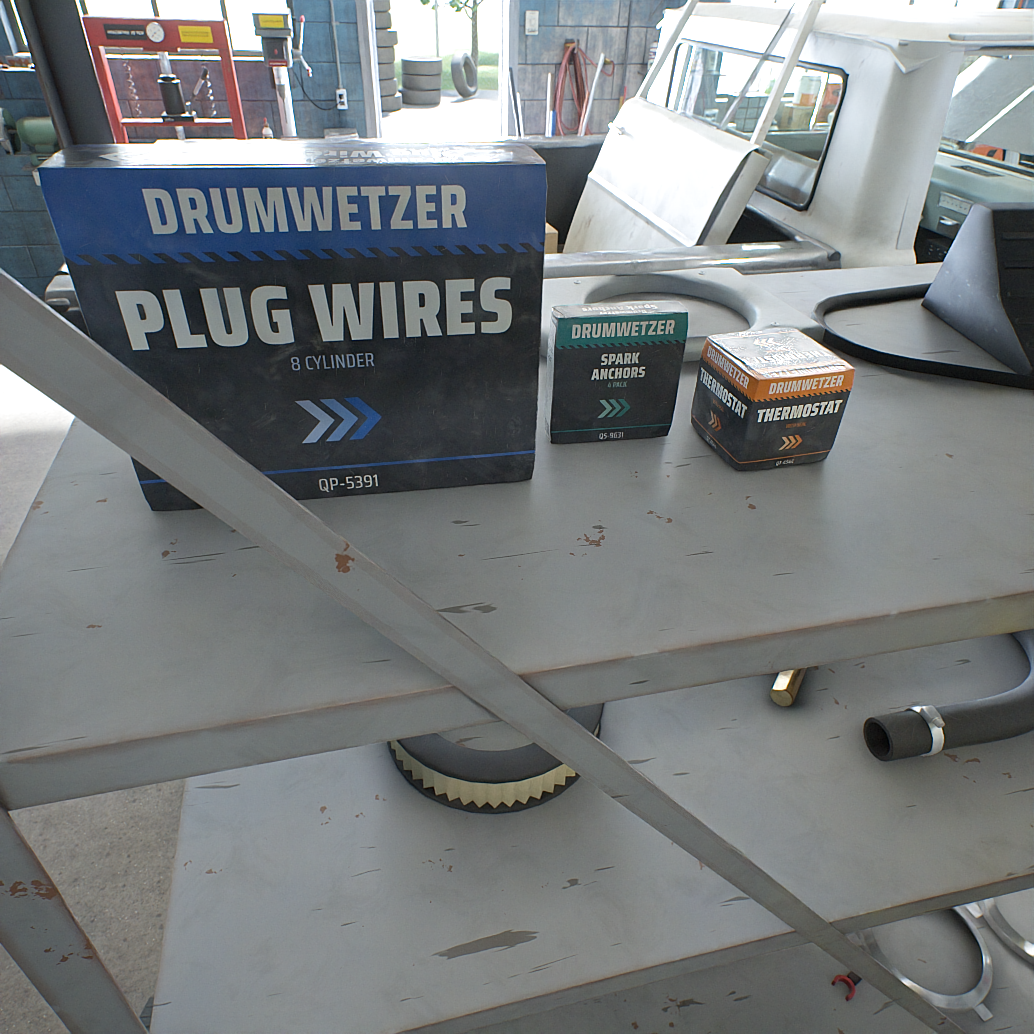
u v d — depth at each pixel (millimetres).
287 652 378
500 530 465
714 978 1132
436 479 494
